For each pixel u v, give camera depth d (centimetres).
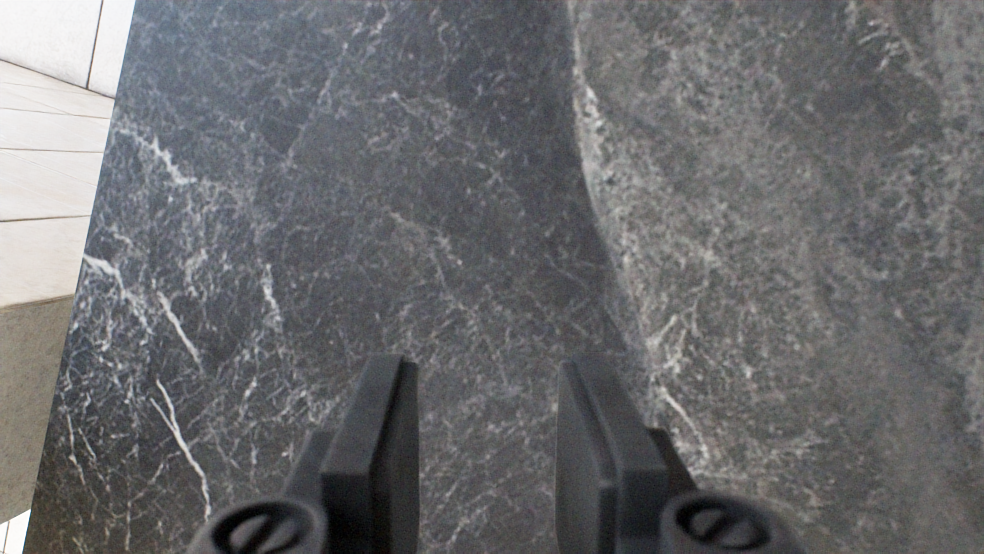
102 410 34.4
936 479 26.0
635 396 28.2
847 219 25.6
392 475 7.8
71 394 34.7
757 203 26.2
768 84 25.6
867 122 25.0
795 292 26.3
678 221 26.9
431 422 30.4
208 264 31.9
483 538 30.6
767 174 26.0
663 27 26.1
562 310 28.4
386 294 30.1
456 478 30.5
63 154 78.0
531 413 29.3
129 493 34.7
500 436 29.8
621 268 27.7
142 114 31.7
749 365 27.0
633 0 26.3
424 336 30.0
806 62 25.2
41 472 35.8
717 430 27.6
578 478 9.2
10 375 40.8
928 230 25.0
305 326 31.2
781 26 25.2
